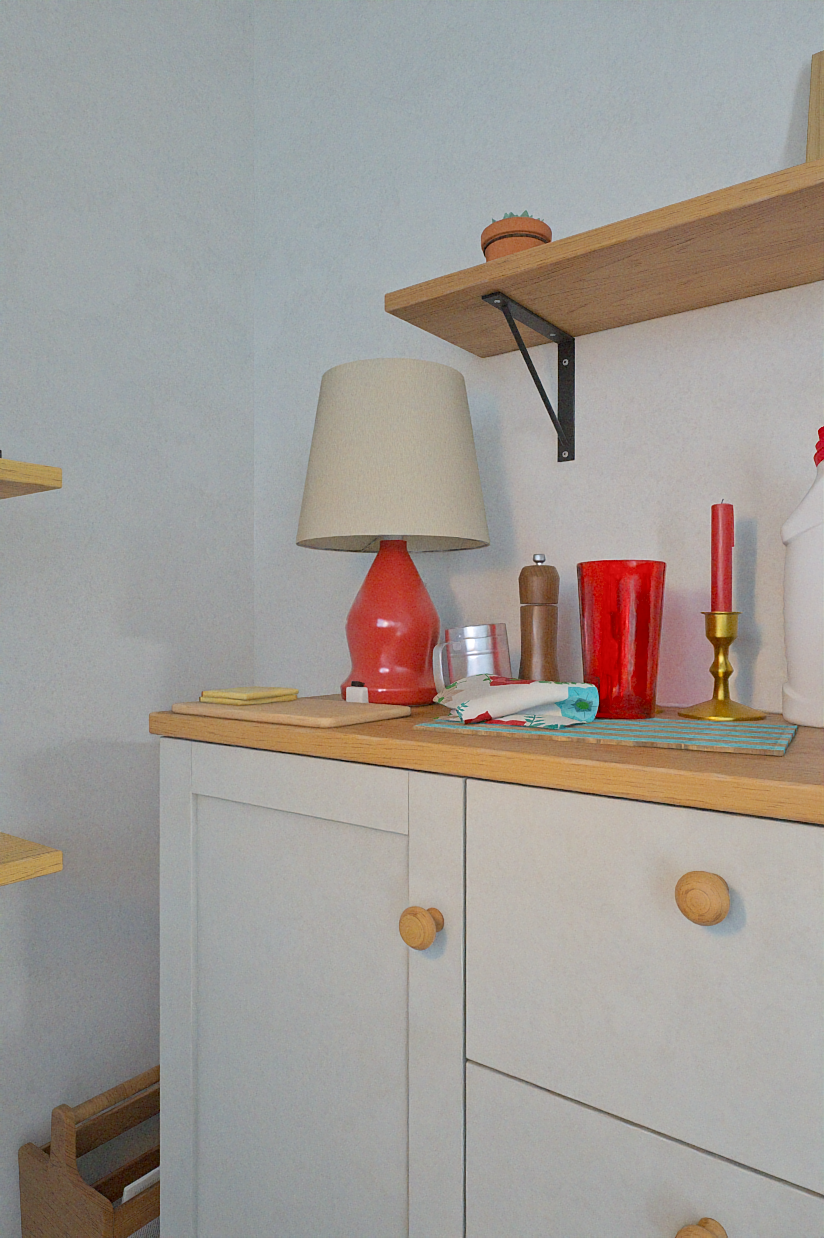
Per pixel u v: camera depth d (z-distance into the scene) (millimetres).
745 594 939
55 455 1145
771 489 921
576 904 601
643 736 681
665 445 994
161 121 1282
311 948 774
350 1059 745
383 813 711
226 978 848
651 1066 567
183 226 1315
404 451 912
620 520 1029
